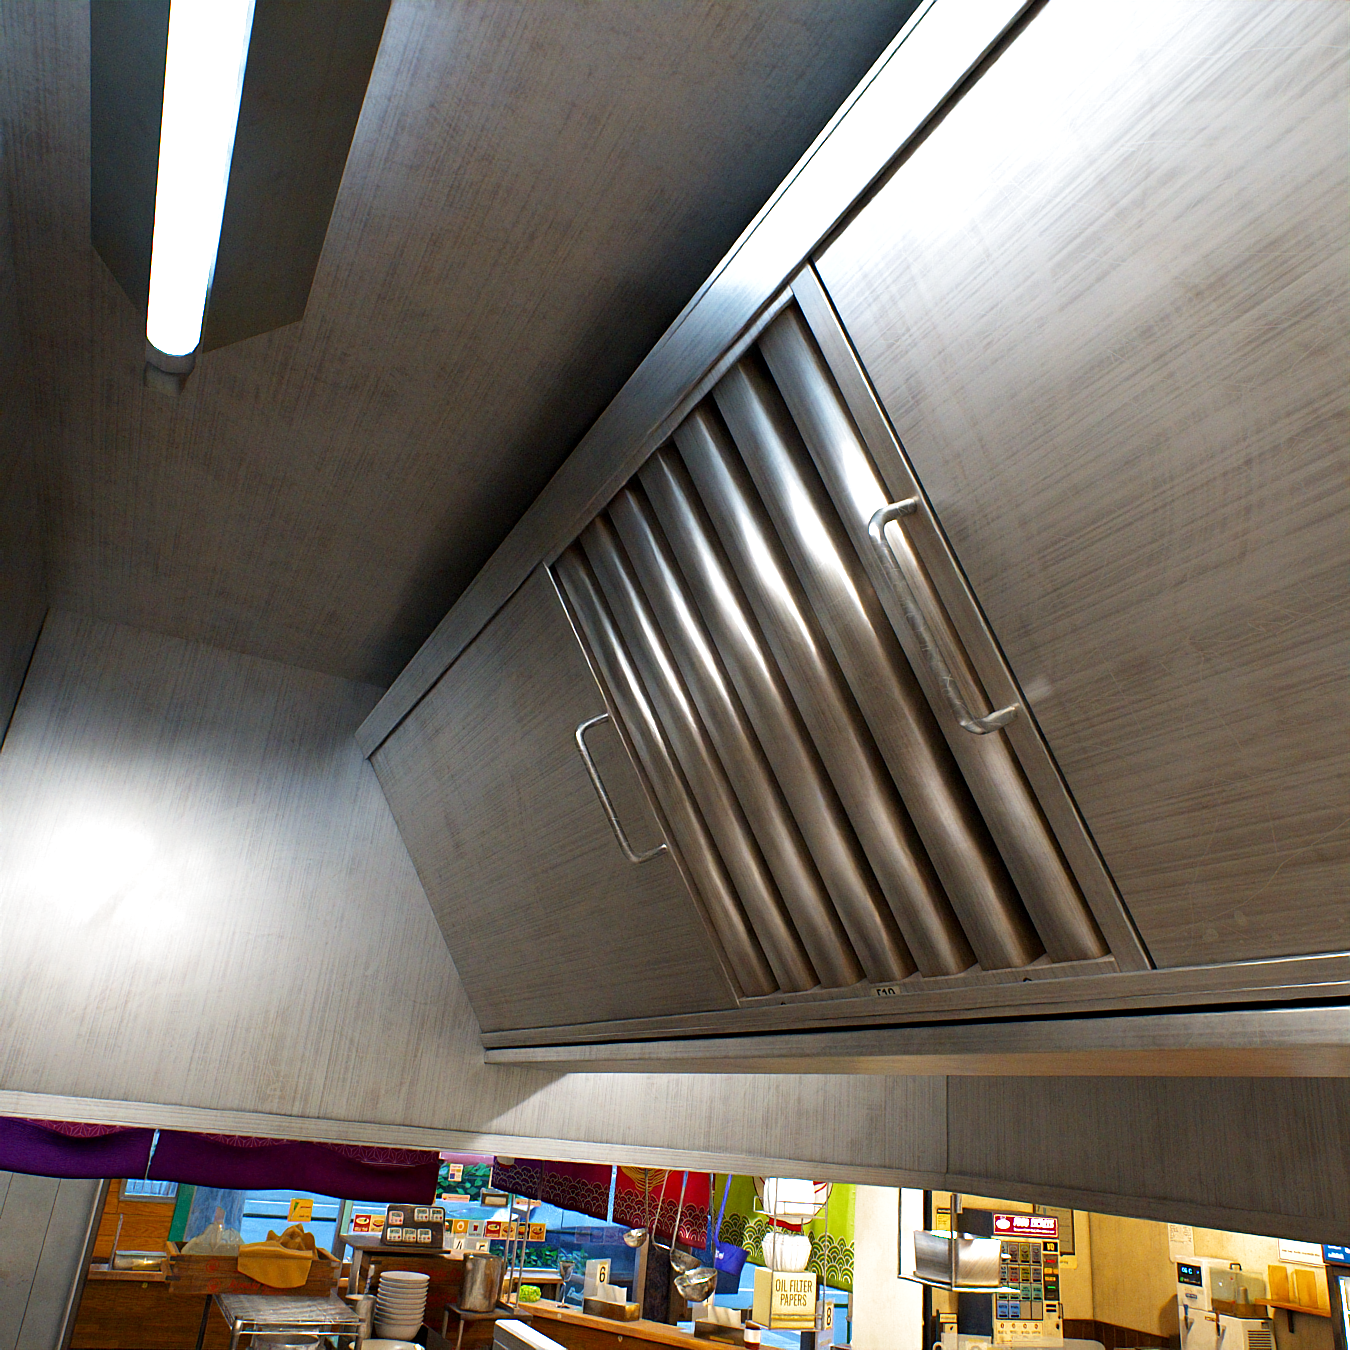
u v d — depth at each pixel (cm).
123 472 99.5
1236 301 38.8
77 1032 118.6
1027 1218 774.4
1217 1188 123.9
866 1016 69.1
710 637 73.4
